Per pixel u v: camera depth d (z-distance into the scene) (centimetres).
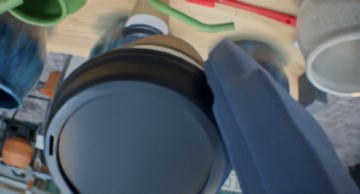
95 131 8.9
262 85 6.1
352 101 217.2
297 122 5.2
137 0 44.4
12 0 31.8
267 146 5.2
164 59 8.6
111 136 8.9
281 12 43.3
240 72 7.1
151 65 8.4
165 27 42.2
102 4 51.6
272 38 50.1
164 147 8.9
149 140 8.9
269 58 48.5
